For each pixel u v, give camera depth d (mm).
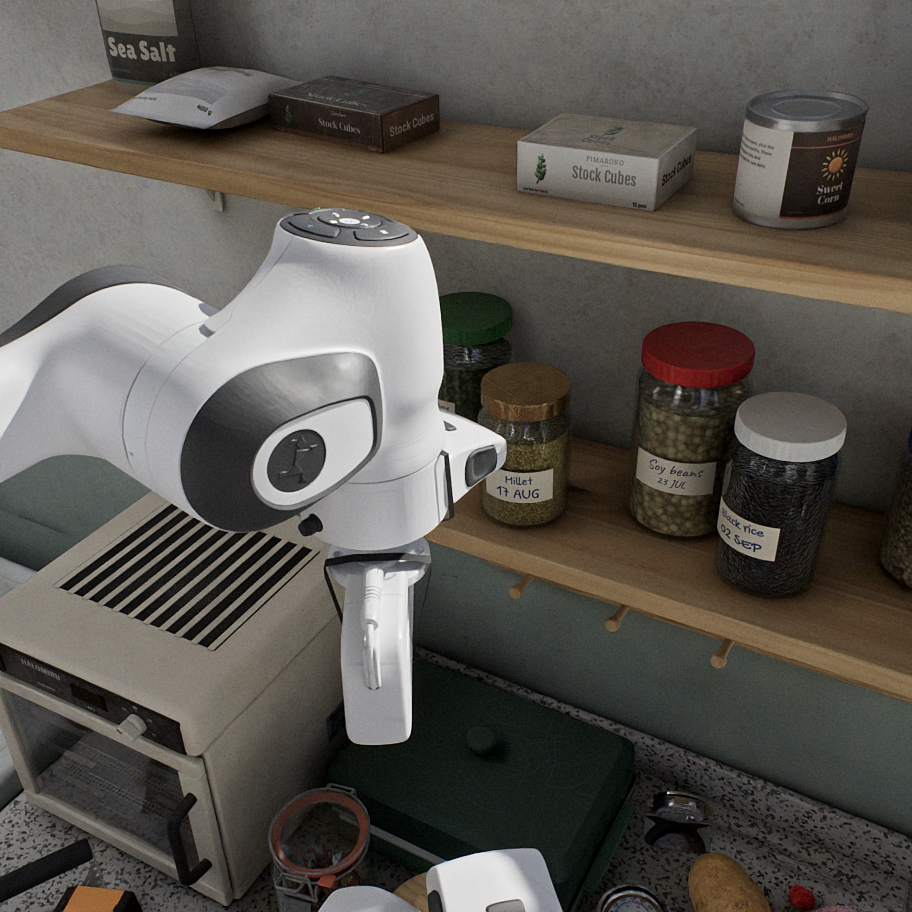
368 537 576
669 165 748
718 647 1123
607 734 1169
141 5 991
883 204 740
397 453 554
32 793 1213
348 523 572
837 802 1151
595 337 1002
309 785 1190
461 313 968
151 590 1108
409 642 620
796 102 716
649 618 1151
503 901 551
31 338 518
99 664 1018
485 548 930
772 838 1182
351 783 1130
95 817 1180
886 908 1113
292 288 487
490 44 908
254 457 463
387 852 1156
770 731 1147
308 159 871
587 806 1090
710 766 1198
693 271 699
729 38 812
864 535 918
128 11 1000
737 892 1046
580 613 1200
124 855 1188
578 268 974
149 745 1010
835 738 1107
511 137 907
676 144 753
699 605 847
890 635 813
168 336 488
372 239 497
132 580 1121
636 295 958
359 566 627
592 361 1018
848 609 839
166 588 1108
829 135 675
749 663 1113
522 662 1293
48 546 1728
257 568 1132
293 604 1082
